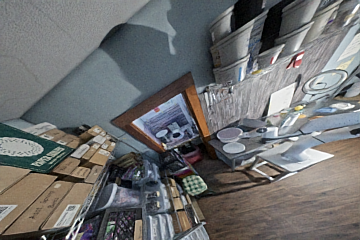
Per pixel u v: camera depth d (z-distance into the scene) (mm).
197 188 1266
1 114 593
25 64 402
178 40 616
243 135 918
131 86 755
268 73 909
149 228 652
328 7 471
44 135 574
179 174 1476
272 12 535
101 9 384
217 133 1370
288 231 1058
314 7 443
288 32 516
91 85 697
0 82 407
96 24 430
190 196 1834
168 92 835
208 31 614
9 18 262
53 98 707
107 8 395
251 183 1530
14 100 551
